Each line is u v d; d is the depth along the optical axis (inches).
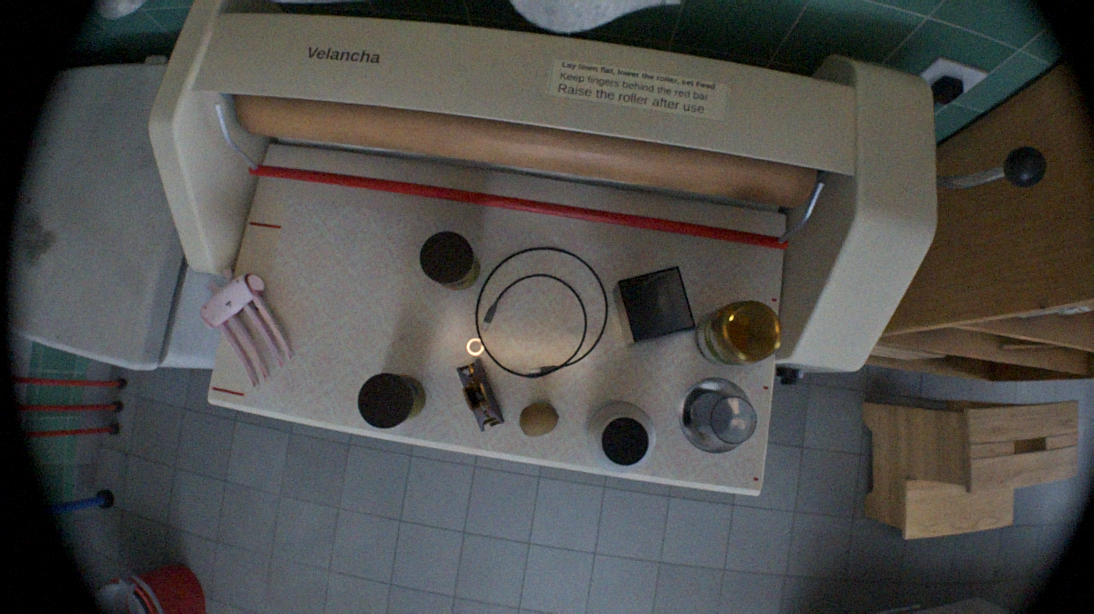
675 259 26.08
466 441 24.65
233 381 25.09
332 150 27.05
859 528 56.50
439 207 26.53
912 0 20.23
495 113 20.43
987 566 55.45
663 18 25.08
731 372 25.19
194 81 20.76
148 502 56.57
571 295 25.77
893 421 52.28
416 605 55.18
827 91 20.67
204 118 21.93
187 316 30.22
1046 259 21.21
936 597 55.01
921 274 31.39
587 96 20.53
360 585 55.47
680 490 57.29
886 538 56.28
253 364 25.18
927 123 20.07
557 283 25.87
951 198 29.10
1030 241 22.40
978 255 26.24
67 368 51.89
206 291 31.77
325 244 26.17
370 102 20.52
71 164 28.16
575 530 56.60
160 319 27.86
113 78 29.11
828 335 22.86
